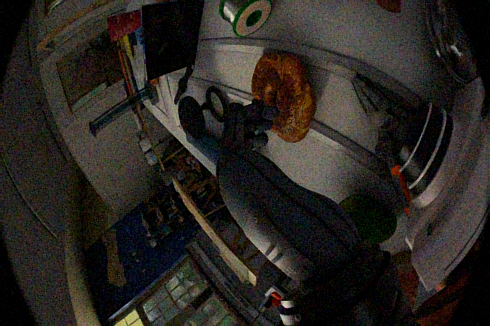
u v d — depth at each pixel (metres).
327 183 0.239
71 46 1.062
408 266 0.117
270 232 0.064
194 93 0.428
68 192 1.978
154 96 0.715
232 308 2.039
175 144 2.608
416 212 0.066
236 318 2.043
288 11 0.151
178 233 3.050
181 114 0.311
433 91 0.061
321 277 0.052
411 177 0.071
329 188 0.239
